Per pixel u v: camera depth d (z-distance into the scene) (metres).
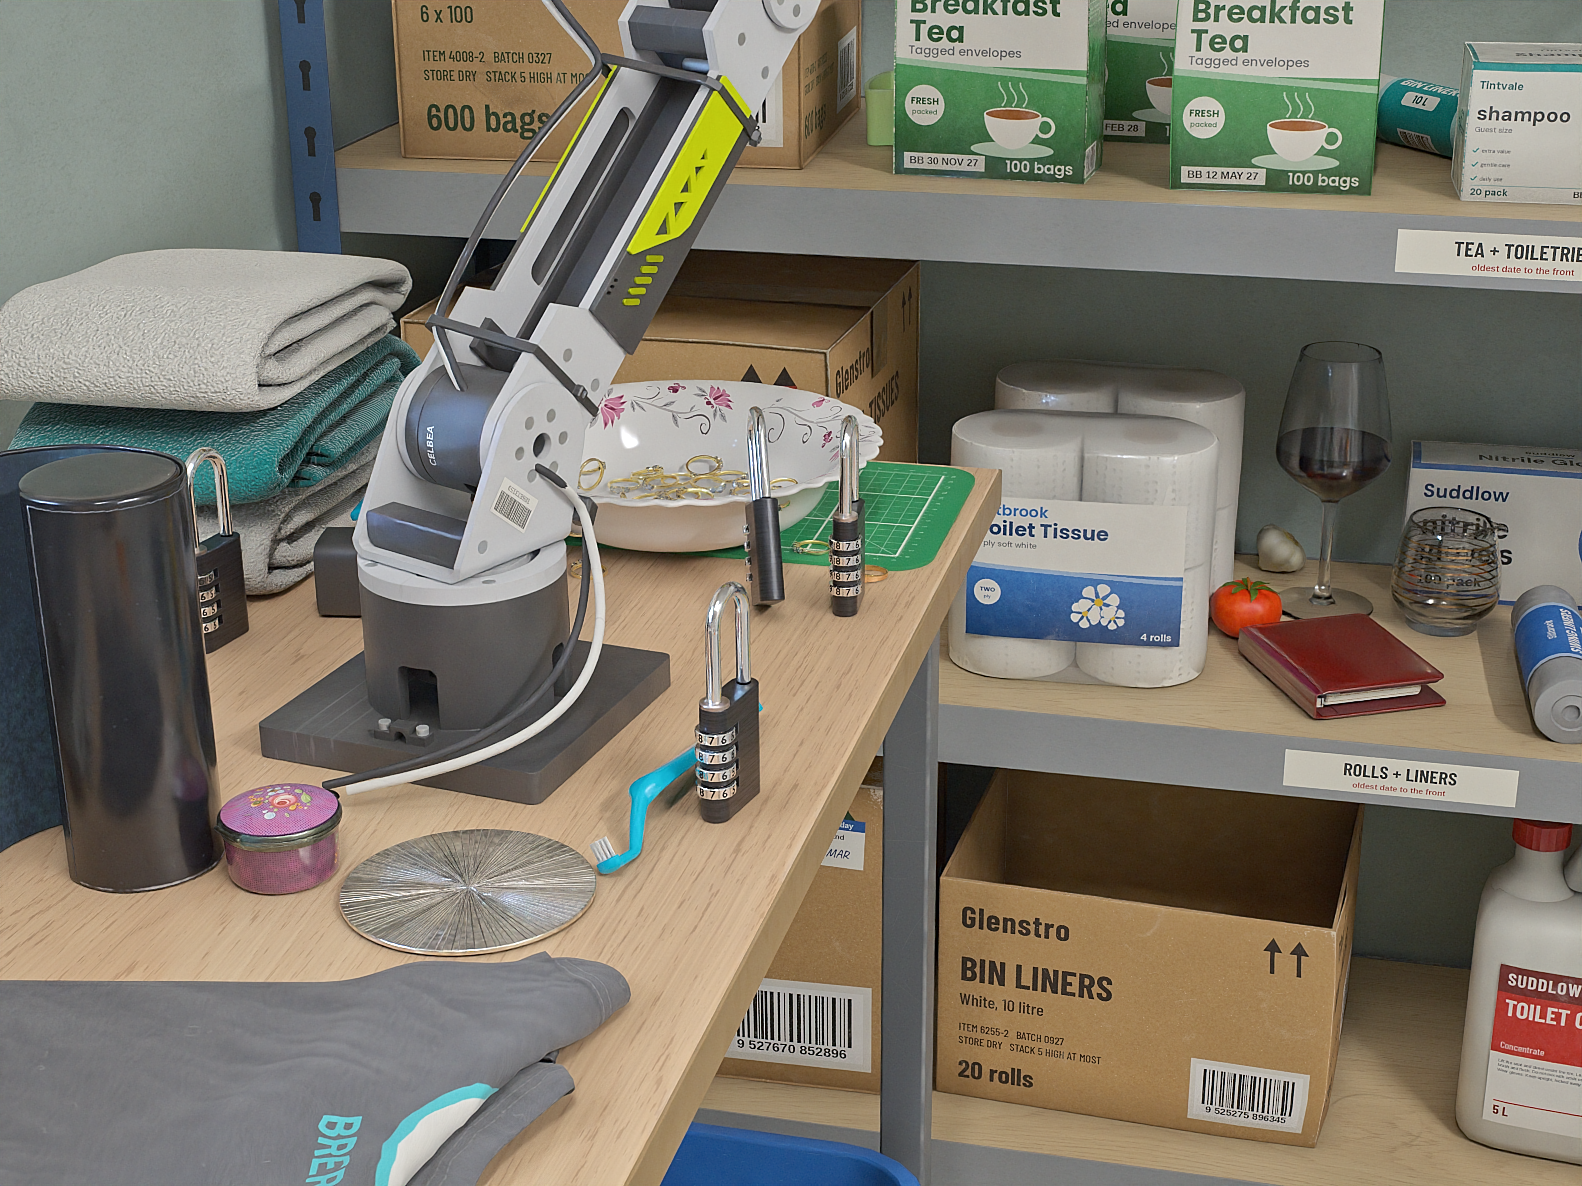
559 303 1.124
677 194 1.093
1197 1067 1.982
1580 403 2.060
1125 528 1.829
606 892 0.952
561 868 0.964
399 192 1.810
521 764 1.027
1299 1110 1.969
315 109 1.800
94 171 1.581
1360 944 2.294
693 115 1.099
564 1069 0.814
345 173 1.815
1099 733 1.828
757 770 1.027
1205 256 1.678
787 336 1.860
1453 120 1.788
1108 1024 1.993
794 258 2.100
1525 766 1.754
